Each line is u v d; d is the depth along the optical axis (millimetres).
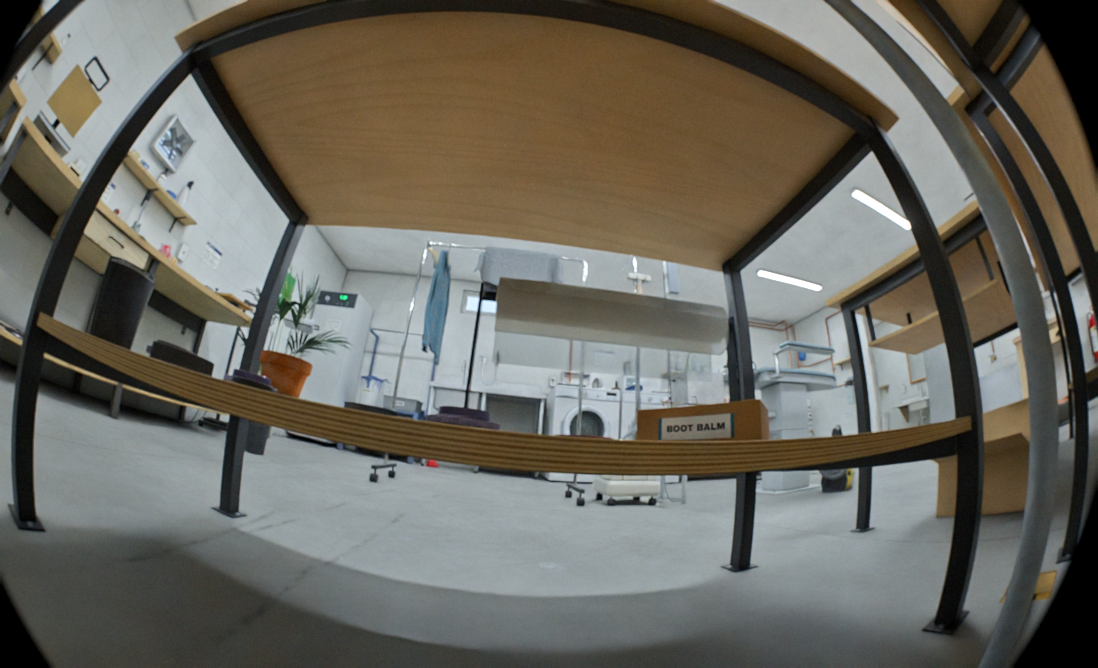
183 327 1794
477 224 895
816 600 369
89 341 138
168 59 962
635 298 731
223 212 2073
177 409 1727
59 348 166
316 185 745
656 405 3583
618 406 3547
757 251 789
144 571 194
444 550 784
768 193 640
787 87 365
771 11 1120
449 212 852
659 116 525
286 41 369
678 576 648
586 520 1378
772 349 4877
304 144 610
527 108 545
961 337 228
